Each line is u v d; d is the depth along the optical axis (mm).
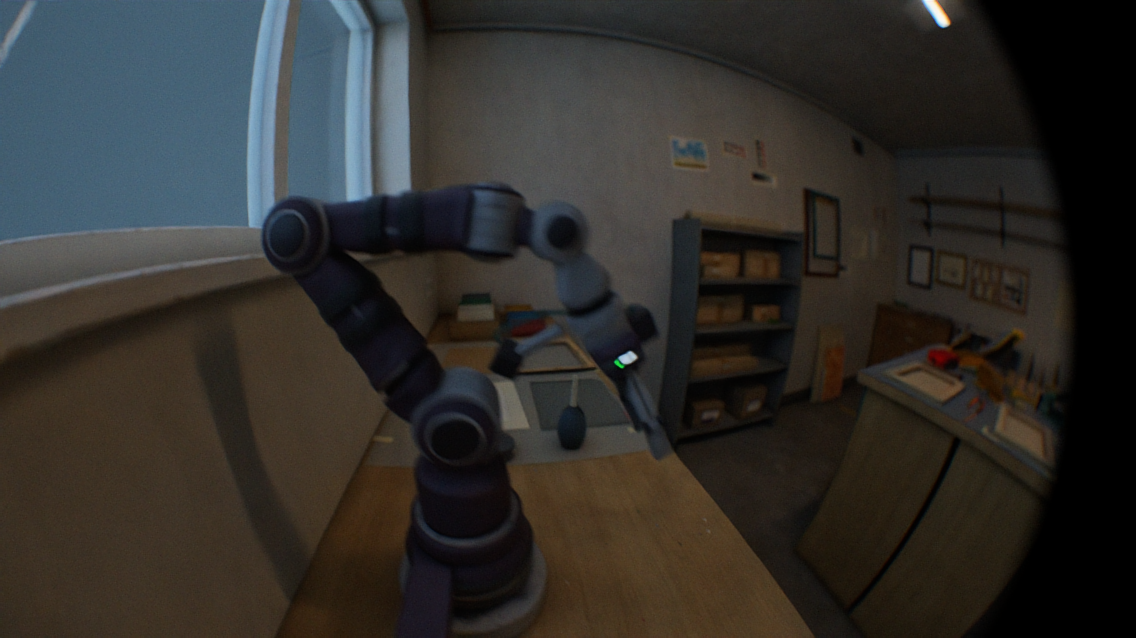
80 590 57
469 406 233
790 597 657
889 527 408
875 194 1613
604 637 243
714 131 1634
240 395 287
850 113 1355
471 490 244
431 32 1522
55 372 89
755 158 1658
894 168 1499
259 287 332
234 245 442
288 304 396
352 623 270
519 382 950
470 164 1734
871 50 567
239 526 244
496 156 1722
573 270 221
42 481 63
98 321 113
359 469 573
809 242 1782
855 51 679
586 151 1706
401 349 236
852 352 2009
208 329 246
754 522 1122
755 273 1726
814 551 742
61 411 89
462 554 242
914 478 367
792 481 1278
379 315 231
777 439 1691
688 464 1696
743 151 1651
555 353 1177
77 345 108
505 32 1523
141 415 159
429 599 213
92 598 63
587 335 239
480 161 1730
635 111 1633
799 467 1360
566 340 1278
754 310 1761
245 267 271
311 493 403
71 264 158
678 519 394
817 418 1763
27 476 53
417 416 241
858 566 479
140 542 125
